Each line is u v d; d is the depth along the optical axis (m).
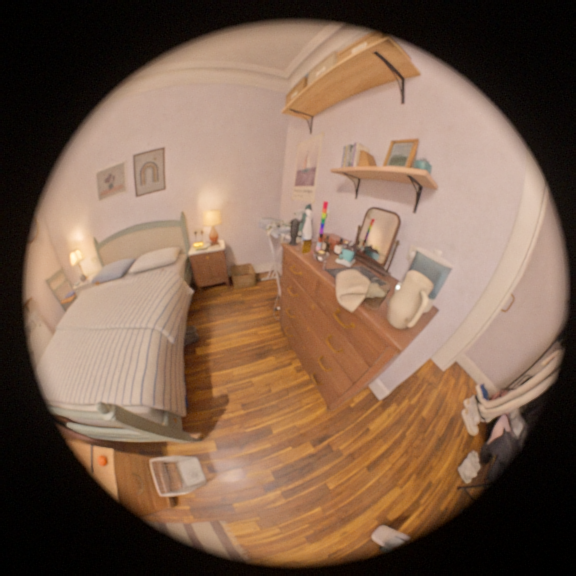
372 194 0.742
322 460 0.580
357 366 0.539
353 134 0.661
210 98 0.671
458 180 0.306
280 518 0.246
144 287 0.863
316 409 0.878
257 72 0.555
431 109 0.205
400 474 0.410
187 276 1.462
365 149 0.584
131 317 0.609
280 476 0.484
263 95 0.868
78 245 0.654
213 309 1.593
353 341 0.545
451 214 0.396
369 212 0.723
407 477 0.375
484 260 0.312
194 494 0.261
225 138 1.105
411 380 1.037
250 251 2.155
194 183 1.277
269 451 0.613
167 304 0.809
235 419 0.752
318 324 0.766
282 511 0.288
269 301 1.826
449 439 0.492
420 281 0.375
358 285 0.518
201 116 0.793
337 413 0.853
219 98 0.715
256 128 1.162
